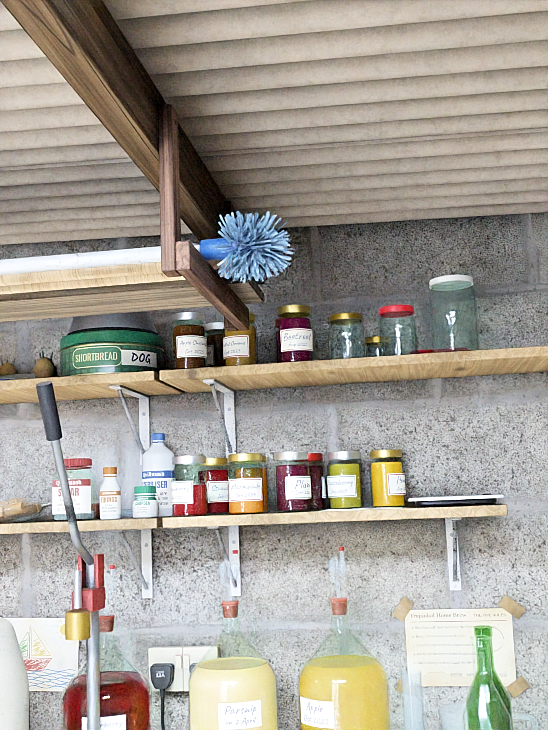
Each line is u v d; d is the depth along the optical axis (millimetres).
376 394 1852
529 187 1680
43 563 1909
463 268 1862
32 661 1878
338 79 1234
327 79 1234
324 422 1860
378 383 1855
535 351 1588
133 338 1741
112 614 1869
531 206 1814
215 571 1849
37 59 1202
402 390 1845
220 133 1411
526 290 1834
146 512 1691
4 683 1507
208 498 1776
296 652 1799
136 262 1266
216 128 1402
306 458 1695
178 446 1900
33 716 1863
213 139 1468
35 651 1880
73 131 1428
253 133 1454
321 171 1590
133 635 1856
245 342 1728
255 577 1835
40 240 1982
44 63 1205
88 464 1747
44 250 2016
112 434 1928
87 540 1901
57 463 1515
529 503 1772
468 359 1604
